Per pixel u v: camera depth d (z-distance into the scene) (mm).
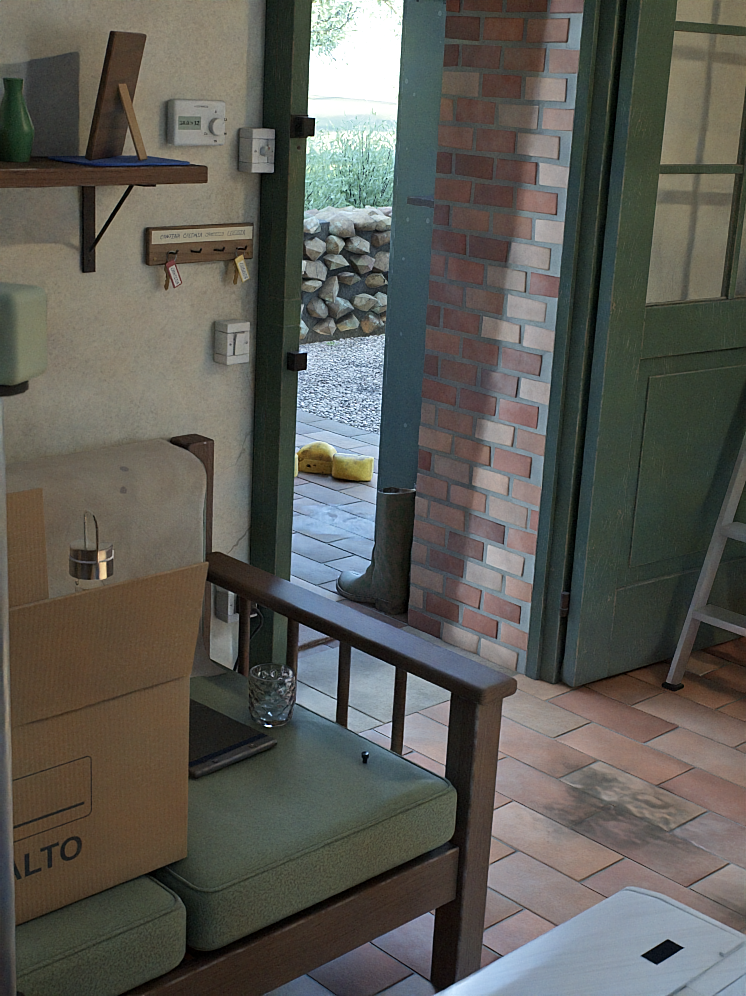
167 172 2480
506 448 3845
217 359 2919
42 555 2288
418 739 3525
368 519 5187
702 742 3590
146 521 2674
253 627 3158
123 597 1904
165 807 2093
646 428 3754
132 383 2811
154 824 2087
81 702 1934
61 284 2650
